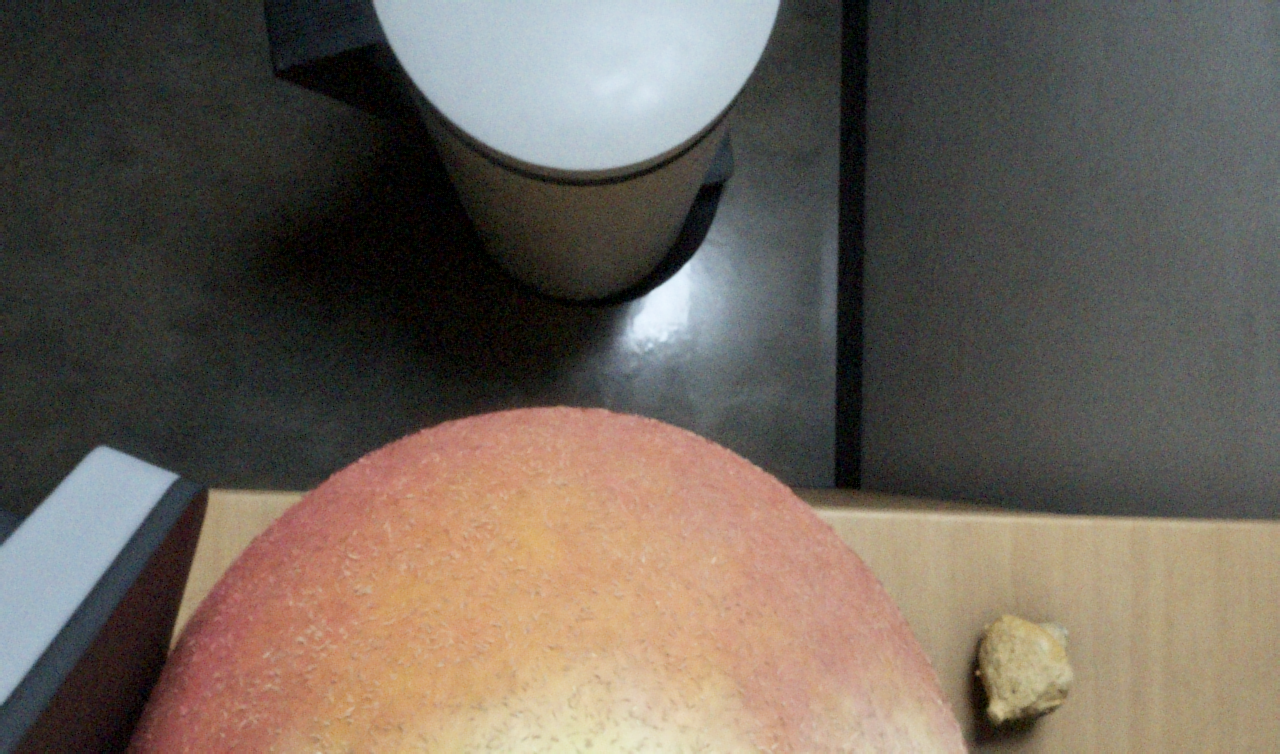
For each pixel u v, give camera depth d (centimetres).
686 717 5.6
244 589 6.8
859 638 6.9
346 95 76.2
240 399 122.4
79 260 121.7
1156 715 38.2
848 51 131.1
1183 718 38.3
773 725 5.8
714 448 8.1
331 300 124.4
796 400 129.3
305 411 123.1
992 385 82.7
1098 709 38.0
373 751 5.3
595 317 127.5
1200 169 55.6
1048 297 73.4
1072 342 69.6
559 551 6.2
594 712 5.5
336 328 124.2
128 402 121.1
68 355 120.8
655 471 7.1
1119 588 38.4
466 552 6.2
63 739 5.1
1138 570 38.5
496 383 125.6
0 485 118.9
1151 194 60.4
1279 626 38.9
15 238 121.1
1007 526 38.1
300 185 125.0
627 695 5.6
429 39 67.6
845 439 125.8
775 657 6.2
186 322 122.5
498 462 7.1
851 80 129.1
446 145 78.5
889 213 112.1
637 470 7.1
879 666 6.8
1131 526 38.6
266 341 123.2
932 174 98.7
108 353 121.3
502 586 6.0
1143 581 38.5
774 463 128.4
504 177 74.8
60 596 5.1
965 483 87.8
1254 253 50.8
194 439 121.5
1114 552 38.5
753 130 131.4
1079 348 68.6
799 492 97.3
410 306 125.3
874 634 7.1
